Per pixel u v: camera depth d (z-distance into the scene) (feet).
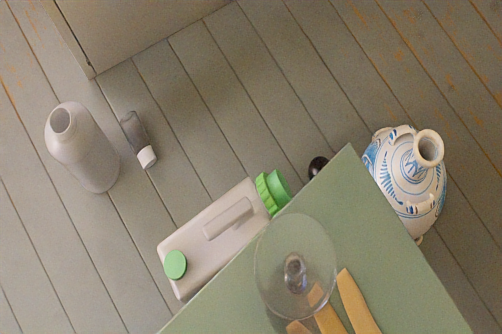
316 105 3.502
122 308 3.222
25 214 3.359
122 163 3.427
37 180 3.408
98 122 3.492
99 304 3.229
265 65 3.570
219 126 3.481
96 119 3.497
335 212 1.768
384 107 3.493
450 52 3.576
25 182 3.406
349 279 1.713
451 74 3.541
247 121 3.482
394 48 3.587
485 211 3.331
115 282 3.257
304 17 3.647
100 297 3.238
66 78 3.564
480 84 3.522
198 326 1.690
